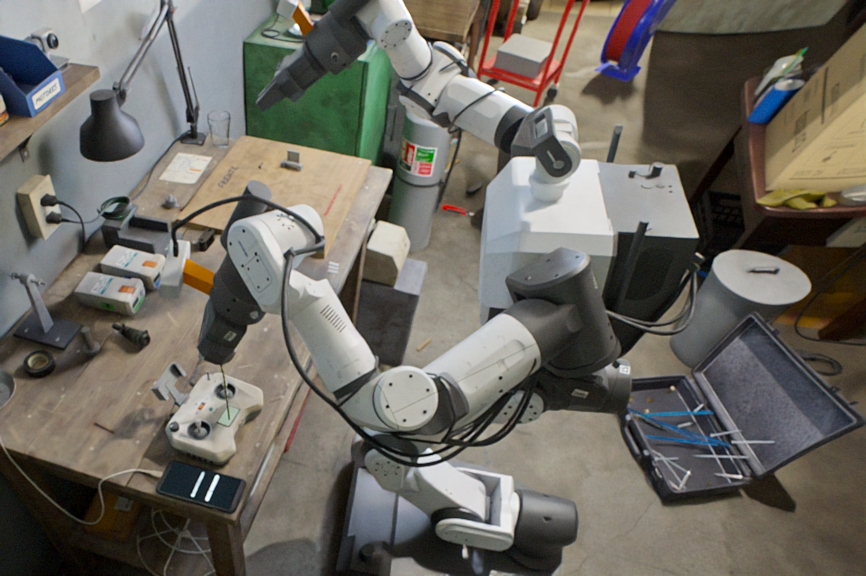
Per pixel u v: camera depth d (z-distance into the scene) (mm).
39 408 1185
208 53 1805
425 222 2655
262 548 1889
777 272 2093
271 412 1195
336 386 749
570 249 807
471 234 2855
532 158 971
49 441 1140
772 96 2398
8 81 934
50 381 1225
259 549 1887
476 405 760
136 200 1596
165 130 1709
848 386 2358
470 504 1598
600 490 2047
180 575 1569
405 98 1146
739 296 2067
